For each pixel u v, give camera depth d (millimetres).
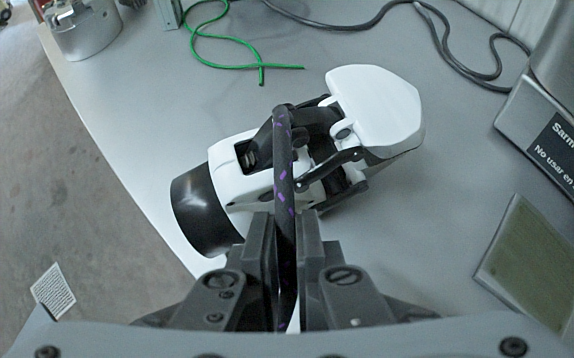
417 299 251
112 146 334
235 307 70
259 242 95
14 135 1467
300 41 399
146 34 426
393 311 71
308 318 83
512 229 261
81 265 1121
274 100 353
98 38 401
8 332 952
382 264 267
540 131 268
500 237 259
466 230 277
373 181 304
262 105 350
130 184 311
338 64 377
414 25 417
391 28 412
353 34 404
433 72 371
